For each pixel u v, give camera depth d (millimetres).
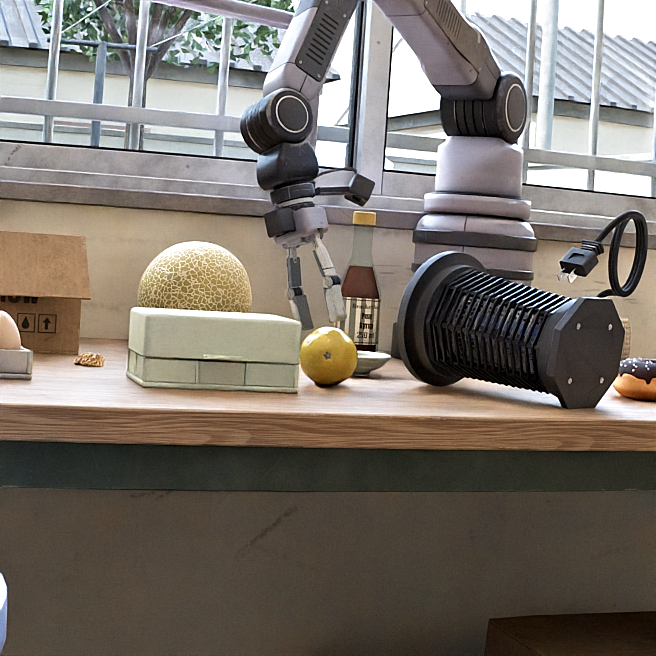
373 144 2100
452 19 1704
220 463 1202
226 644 1986
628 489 1352
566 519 2171
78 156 1974
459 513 2103
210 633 1976
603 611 2210
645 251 1405
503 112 1818
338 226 1999
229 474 1206
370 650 2068
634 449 1304
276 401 1252
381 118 2102
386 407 1266
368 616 2062
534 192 2203
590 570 2194
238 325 1311
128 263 1896
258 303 1966
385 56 2097
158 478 1183
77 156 1974
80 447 1157
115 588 1922
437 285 1455
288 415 1178
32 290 1514
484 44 1774
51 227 1854
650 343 2202
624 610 2225
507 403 1377
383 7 1654
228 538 1975
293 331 1327
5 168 1899
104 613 1919
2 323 1274
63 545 1891
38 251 1543
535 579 2159
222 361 1313
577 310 1340
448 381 1517
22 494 1866
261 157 1448
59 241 1560
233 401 1228
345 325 1838
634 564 2224
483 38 1772
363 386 1452
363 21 2113
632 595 2228
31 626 1883
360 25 2114
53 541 1886
